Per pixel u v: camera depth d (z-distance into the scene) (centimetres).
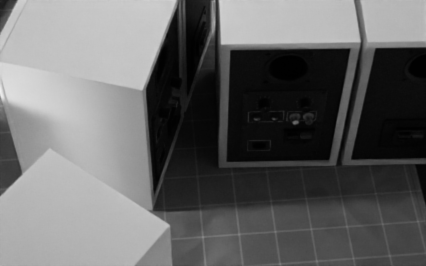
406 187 109.5
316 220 106.6
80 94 91.7
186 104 114.3
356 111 102.2
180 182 109.3
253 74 96.8
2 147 111.8
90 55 91.3
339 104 101.4
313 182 109.7
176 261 103.1
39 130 98.6
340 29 94.0
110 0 95.8
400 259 103.7
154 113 96.7
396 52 94.8
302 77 97.4
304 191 108.9
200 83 118.4
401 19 95.0
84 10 94.9
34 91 93.1
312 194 108.7
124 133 95.2
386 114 103.1
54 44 92.1
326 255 103.9
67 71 90.0
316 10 95.5
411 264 103.4
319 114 102.3
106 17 94.4
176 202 107.7
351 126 104.4
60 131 97.8
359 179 110.1
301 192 108.8
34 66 90.3
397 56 95.3
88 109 93.4
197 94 117.3
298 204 107.8
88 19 94.2
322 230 105.8
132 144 96.5
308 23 94.4
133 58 91.2
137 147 96.7
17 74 91.5
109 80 89.4
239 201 107.9
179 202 107.7
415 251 104.4
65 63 90.6
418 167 111.4
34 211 80.0
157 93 96.4
